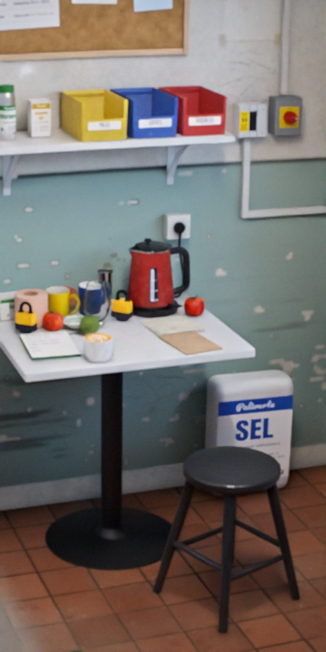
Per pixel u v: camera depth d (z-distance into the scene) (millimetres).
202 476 3895
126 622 3946
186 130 4180
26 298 4183
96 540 4399
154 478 4804
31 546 4385
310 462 5025
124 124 4100
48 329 4179
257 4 4396
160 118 4134
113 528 4411
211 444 4711
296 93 4548
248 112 4440
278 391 4686
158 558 4316
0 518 4570
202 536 4147
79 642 3831
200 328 4217
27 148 4001
